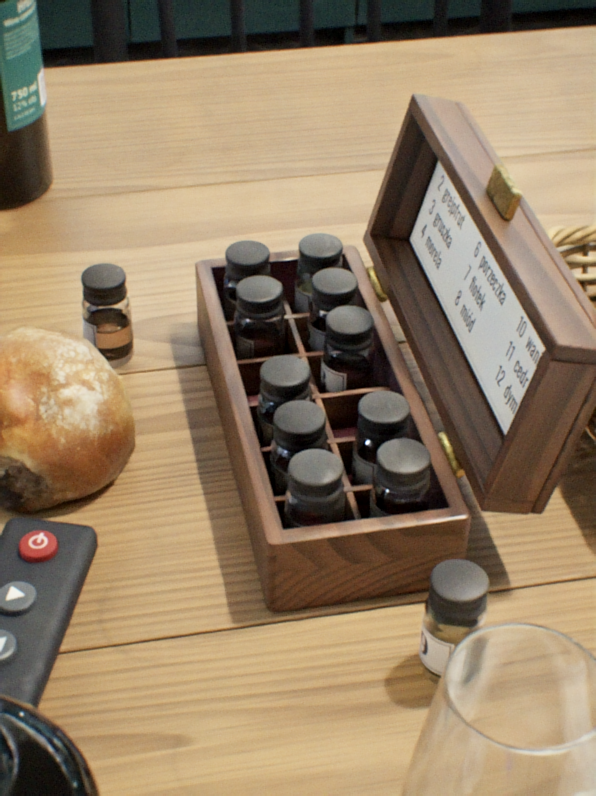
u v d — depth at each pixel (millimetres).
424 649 581
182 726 572
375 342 719
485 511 606
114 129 968
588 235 764
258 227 871
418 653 603
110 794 546
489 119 985
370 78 1033
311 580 611
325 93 1014
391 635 611
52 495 657
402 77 1035
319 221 877
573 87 1025
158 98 1005
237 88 1019
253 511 629
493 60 1059
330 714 577
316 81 1029
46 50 2637
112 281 726
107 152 943
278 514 607
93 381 663
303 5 1308
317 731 570
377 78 1033
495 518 669
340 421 704
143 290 816
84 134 962
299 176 922
